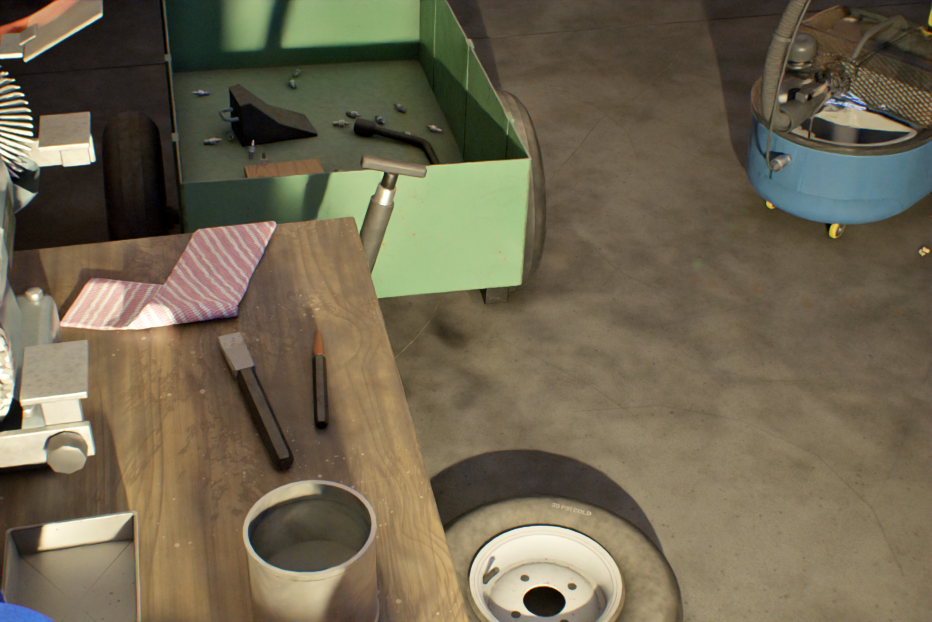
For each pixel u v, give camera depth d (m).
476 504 2.211
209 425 1.071
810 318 2.645
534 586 2.000
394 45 2.896
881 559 2.130
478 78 2.379
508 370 2.496
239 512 0.994
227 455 1.043
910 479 2.280
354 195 2.050
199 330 1.171
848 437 2.363
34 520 0.984
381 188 1.567
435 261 2.154
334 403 1.096
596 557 2.002
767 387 2.470
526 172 2.095
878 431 2.377
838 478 2.278
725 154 3.165
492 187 2.097
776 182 2.794
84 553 0.955
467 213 2.114
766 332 2.606
